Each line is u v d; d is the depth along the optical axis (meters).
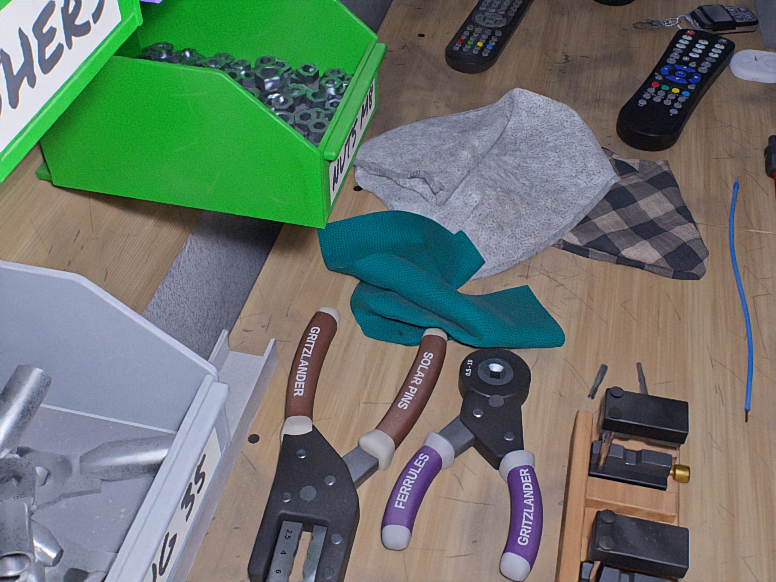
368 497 0.576
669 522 0.547
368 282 0.683
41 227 0.444
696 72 0.897
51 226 0.453
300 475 0.561
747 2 1.047
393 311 0.652
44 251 0.450
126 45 0.470
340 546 0.527
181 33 0.474
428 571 0.540
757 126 0.868
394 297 0.664
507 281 0.717
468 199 0.742
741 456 0.597
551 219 0.751
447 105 0.897
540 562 0.543
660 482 0.555
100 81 0.379
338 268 0.699
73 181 0.424
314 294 0.708
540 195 0.766
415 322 0.645
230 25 0.463
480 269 0.710
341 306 0.698
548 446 0.604
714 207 0.781
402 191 0.767
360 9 1.077
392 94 0.912
